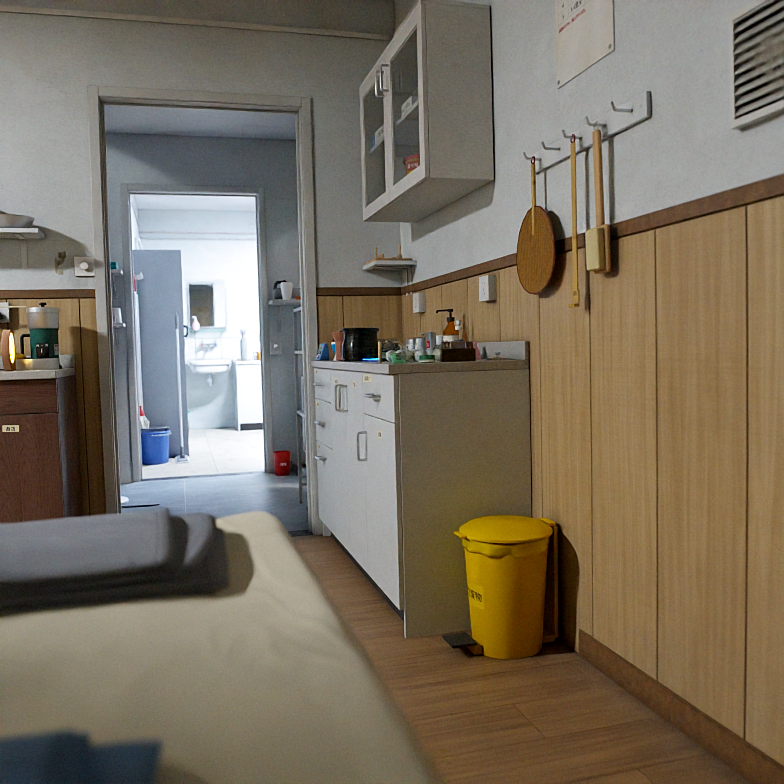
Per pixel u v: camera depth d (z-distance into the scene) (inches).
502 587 84.61
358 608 103.96
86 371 133.88
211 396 360.42
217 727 21.75
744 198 58.10
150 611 31.72
